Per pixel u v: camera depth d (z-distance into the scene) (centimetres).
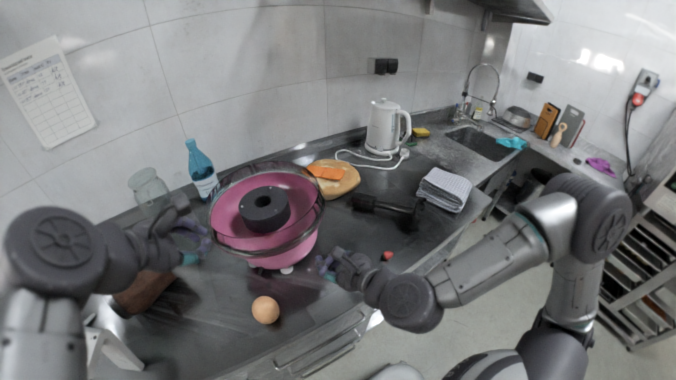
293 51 70.6
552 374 15.8
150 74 49.4
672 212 47.7
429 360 102.7
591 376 71.1
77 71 35.4
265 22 59.1
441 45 104.3
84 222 9.2
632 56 67.1
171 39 47.1
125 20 36.4
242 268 56.0
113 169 56.7
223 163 82.3
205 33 51.6
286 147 94.8
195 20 47.6
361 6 70.6
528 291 125.6
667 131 57.0
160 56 48.1
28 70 25.9
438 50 105.6
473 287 17.7
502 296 126.4
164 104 57.1
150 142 60.8
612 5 62.6
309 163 94.1
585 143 120.0
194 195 78.7
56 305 5.7
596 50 86.5
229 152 81.2
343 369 102.7
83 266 7.7
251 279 53.6
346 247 61.3
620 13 60.9
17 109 28.0
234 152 82.4
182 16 44.8
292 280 53.7
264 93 75.1
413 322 18.2
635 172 83.5
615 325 82.4
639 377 57.1
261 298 42.6
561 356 16.9
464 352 103.1
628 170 91.2
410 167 91.0
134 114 52.7
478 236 169.0
